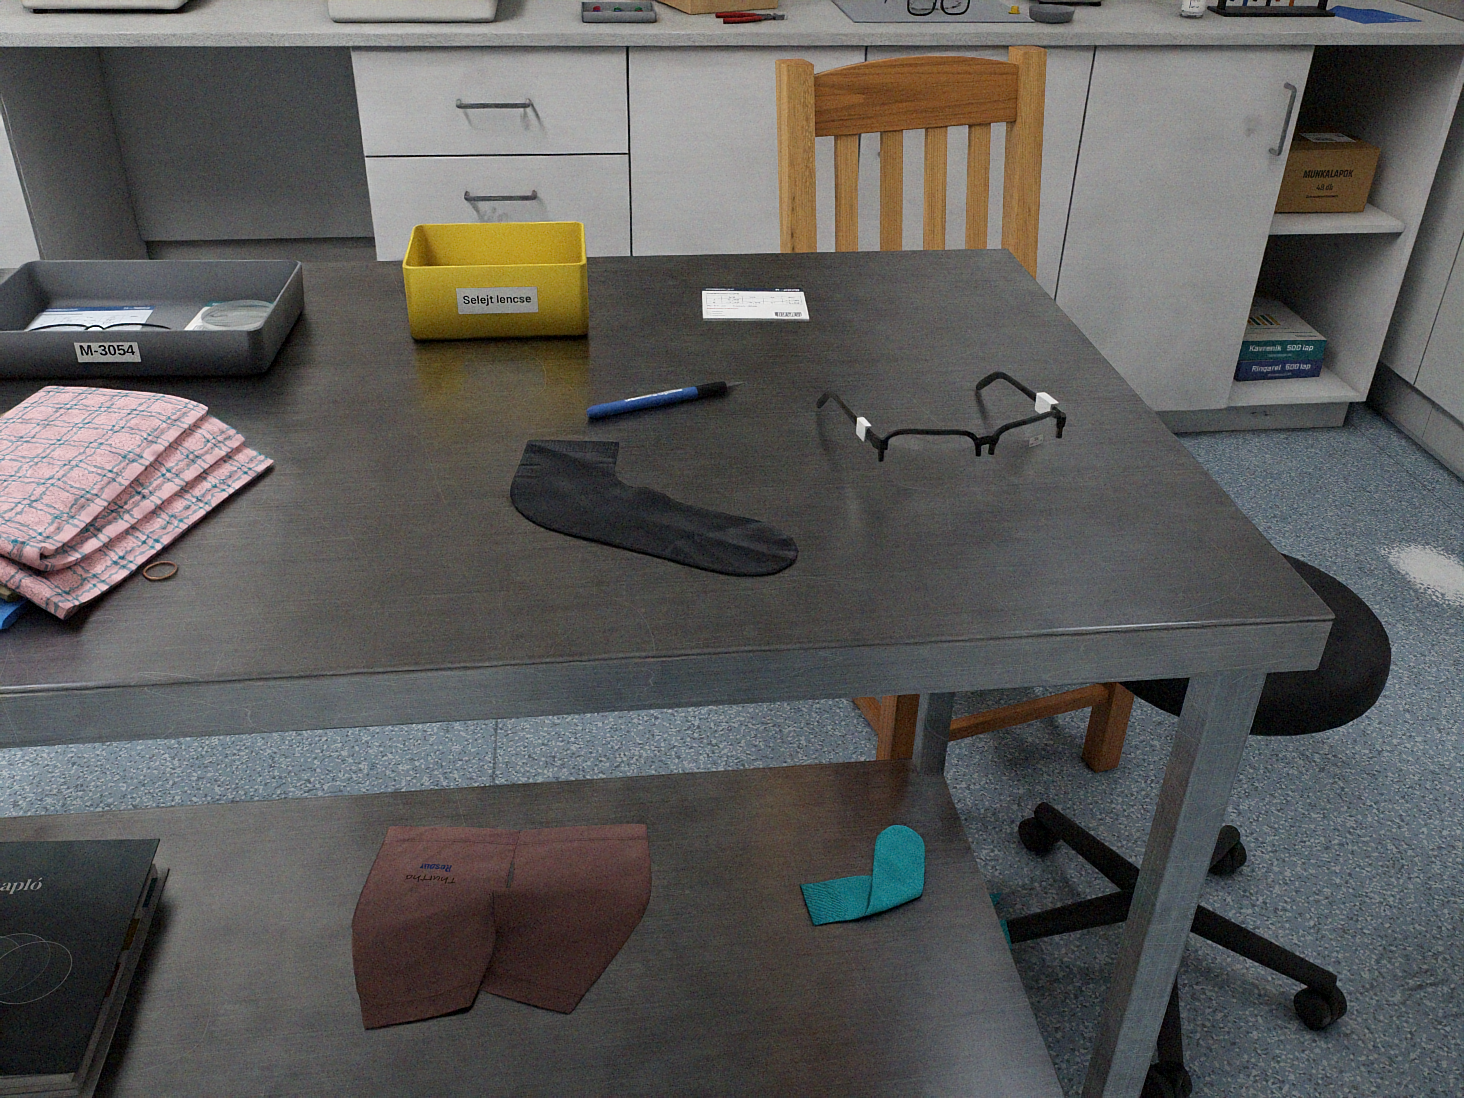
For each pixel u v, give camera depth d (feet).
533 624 2.596
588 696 2.561
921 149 8.349
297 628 2.567
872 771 5.641
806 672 2.596
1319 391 9.845
